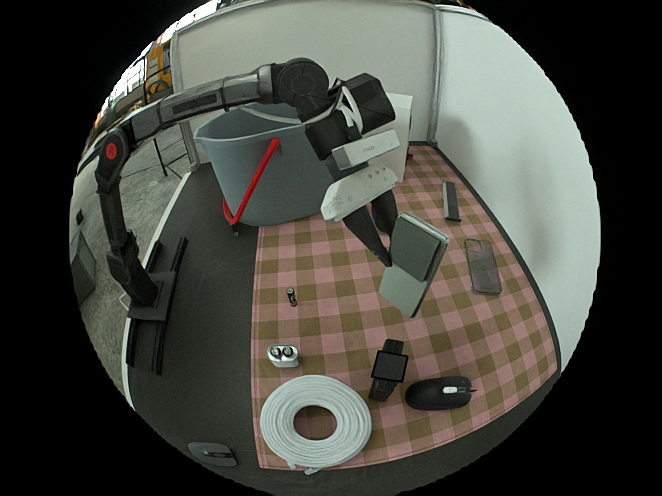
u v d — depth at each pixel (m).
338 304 0.519
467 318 0.474
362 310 0.507
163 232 0.692
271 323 0.490
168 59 4.339
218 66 0.720
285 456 0.259
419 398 0.347
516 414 0.282
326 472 0.272
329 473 0.270
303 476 0.263
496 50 0.440
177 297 0.528
